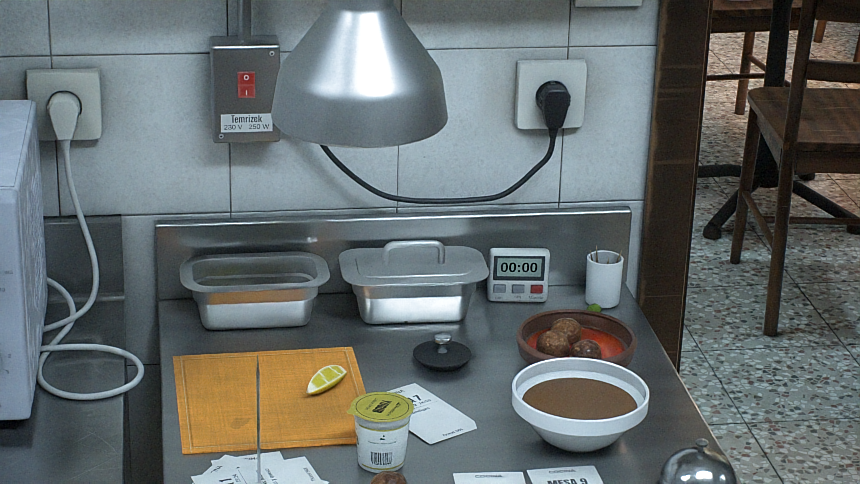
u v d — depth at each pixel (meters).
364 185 2.226
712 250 4.600
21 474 1.870
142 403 2.335
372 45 1.793
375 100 1.782
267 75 2.140
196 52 2.164
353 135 1.788
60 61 2.144
